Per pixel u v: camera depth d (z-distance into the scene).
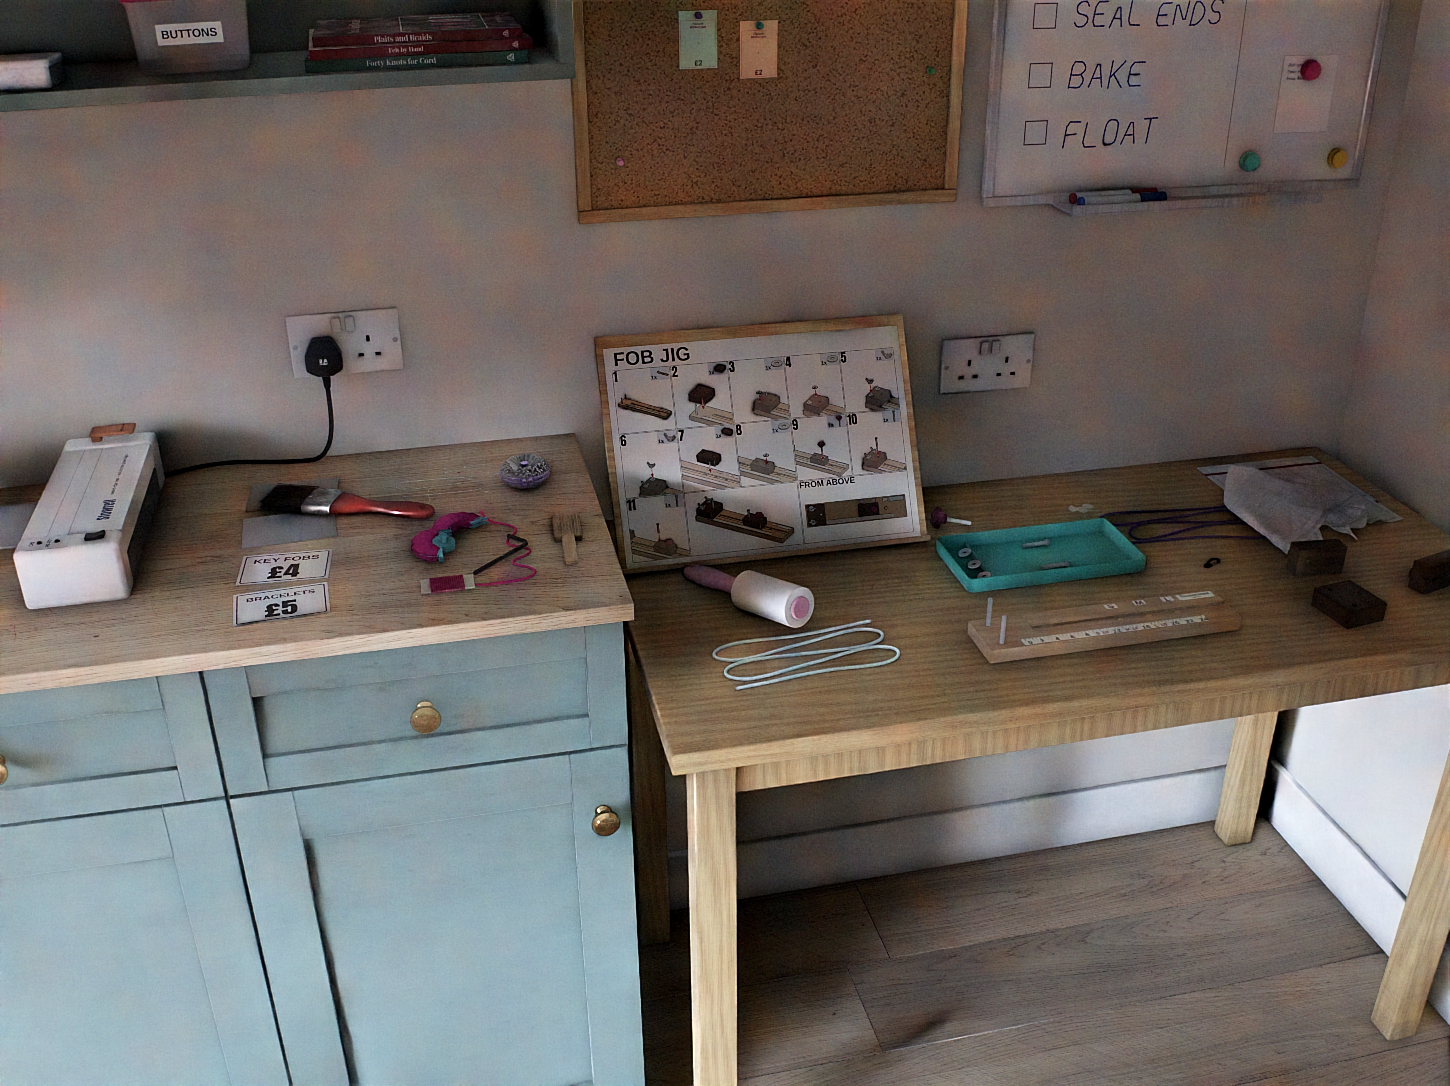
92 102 1.470
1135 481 2.175
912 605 1.835
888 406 1.987
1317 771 2.474
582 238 1.883
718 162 1.866
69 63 1.635
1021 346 2.094
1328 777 2.443
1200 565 1.928
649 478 1.918
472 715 1.600
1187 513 2.073
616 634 1.585
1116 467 2.222
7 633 1.508
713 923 1.704
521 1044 1.842
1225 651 1.727
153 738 1.522
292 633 1.507
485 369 1.934
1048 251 2.044
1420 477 2.128
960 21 1.848
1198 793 2.585
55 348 1.790
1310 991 2.233
